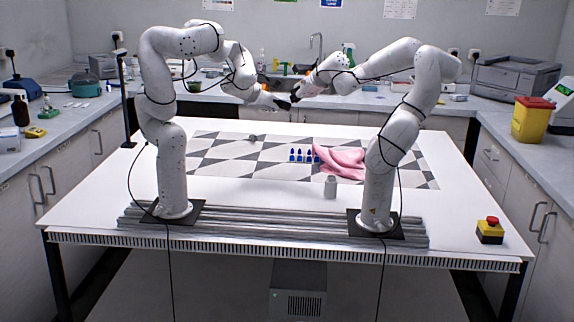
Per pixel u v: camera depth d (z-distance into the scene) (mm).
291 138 2388
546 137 2218
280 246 1492
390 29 3096
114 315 1960
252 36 3175
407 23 3073
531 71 2624
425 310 2063
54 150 2026
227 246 1505
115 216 1615
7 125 2087
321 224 1570
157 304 2032
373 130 2554
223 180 1909
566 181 1761
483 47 3100
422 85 1322
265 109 2711
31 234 1897
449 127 2678
